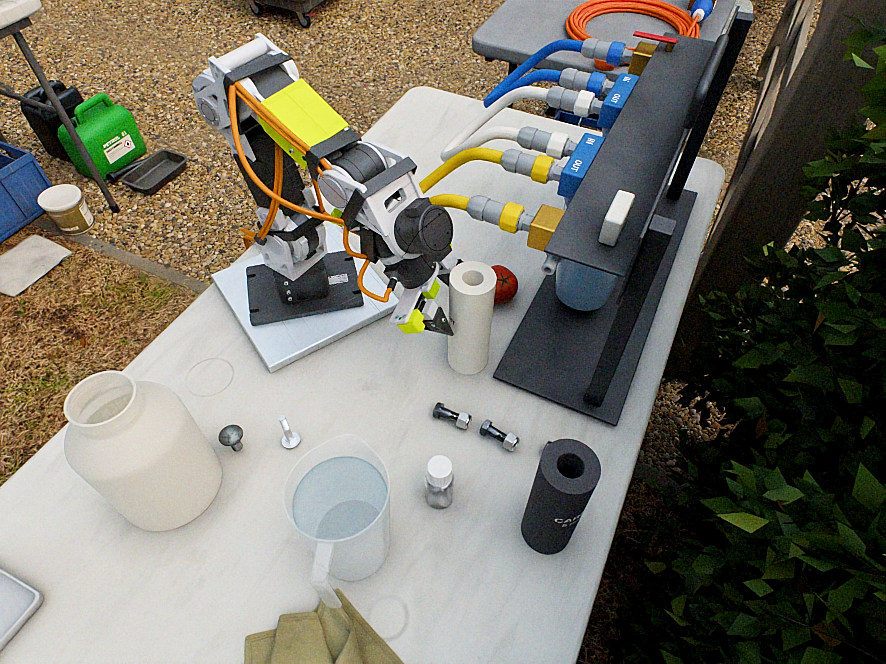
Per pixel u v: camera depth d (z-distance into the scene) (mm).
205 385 874
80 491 771
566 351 906
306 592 694
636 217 688
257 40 685
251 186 796
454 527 743
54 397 1729
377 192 663
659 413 1712
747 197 1292
